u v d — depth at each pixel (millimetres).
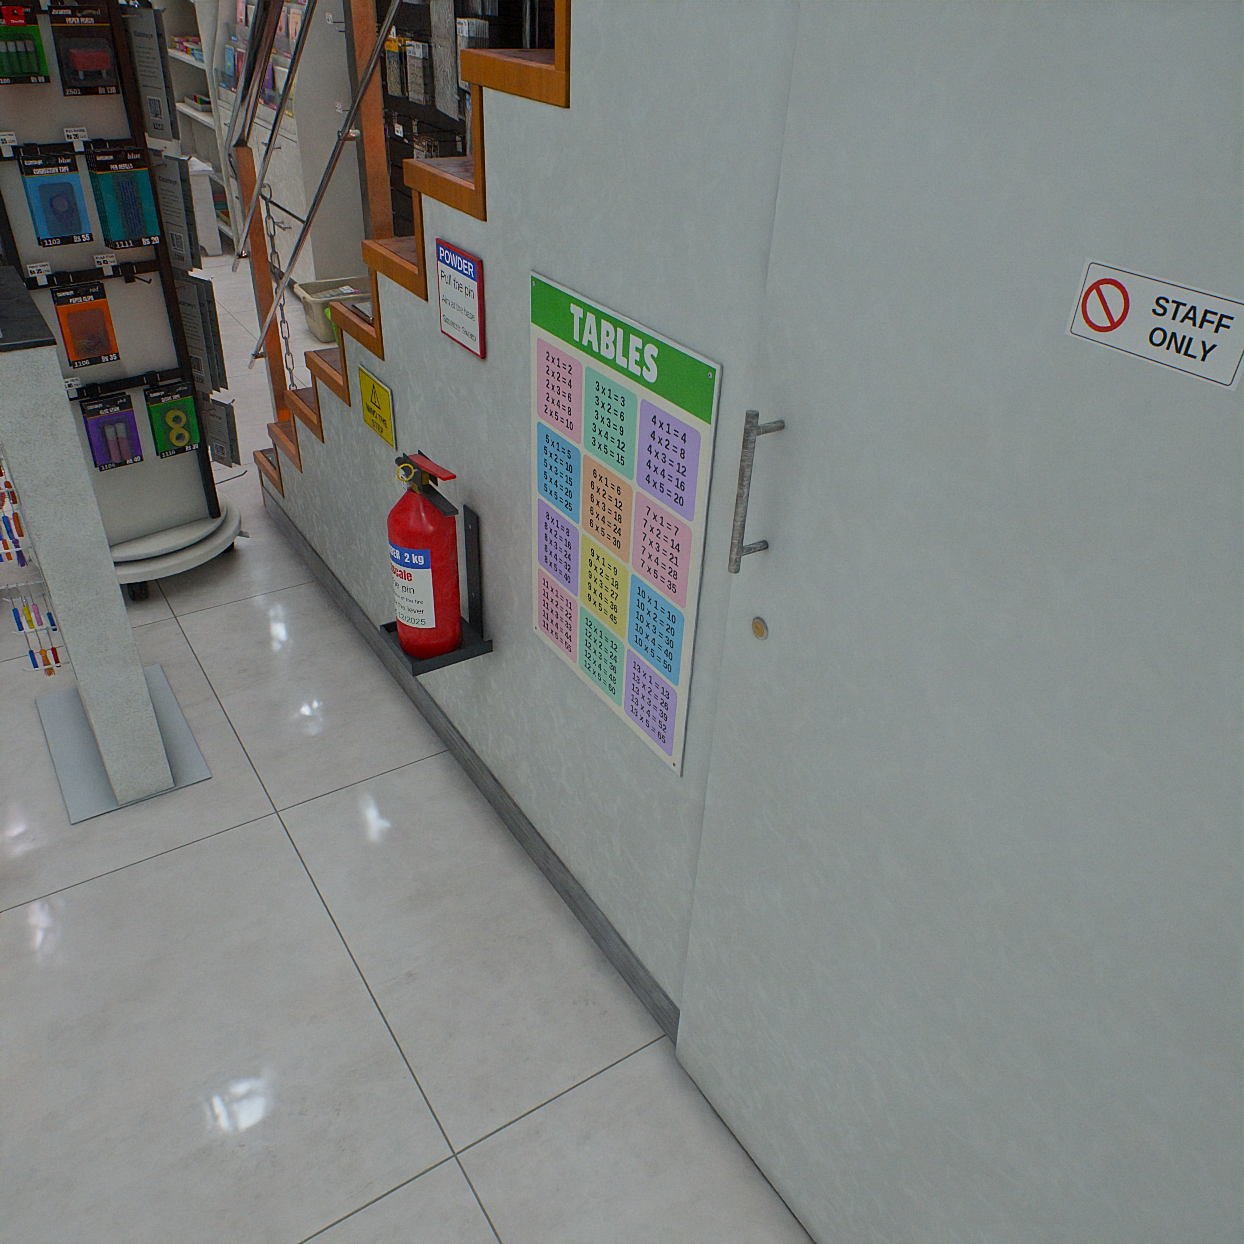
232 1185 1389
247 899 1800
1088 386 681
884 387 832
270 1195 1380
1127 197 624
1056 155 655
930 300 769
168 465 2534
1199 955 731
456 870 1877
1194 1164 787
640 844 1510
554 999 1657
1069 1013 852
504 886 1850
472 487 1669
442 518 1619
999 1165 984
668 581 1230
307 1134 1453
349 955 1711
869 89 763
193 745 2125
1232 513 624
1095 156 634
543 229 1255
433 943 1739
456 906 1807
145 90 2232
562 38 1107
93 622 1765
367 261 1778
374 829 1955
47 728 2150
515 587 1635
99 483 2435
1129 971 788
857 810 1017
